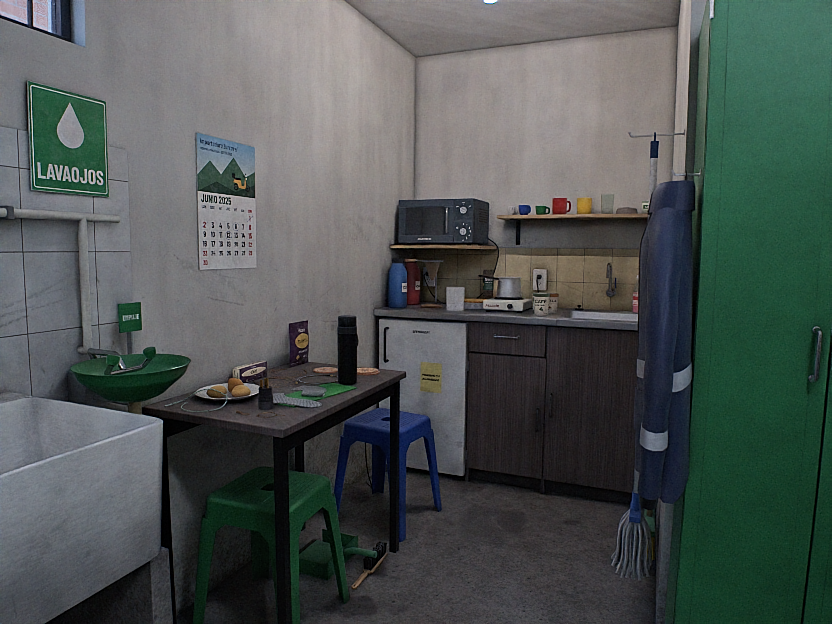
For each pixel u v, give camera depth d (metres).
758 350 1.290
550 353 2.786
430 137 3.494
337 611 1.919
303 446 2.457
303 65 2.401
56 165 1.411
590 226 3.180
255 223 2.162
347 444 2.528
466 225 3.095
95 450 0.981
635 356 2.634
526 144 3.274
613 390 2.686
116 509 1.032
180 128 1.799
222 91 1.964
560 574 2.154
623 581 2.104
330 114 2.619
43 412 1.271
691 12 1.624
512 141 3.304
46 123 1.380
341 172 2.737
